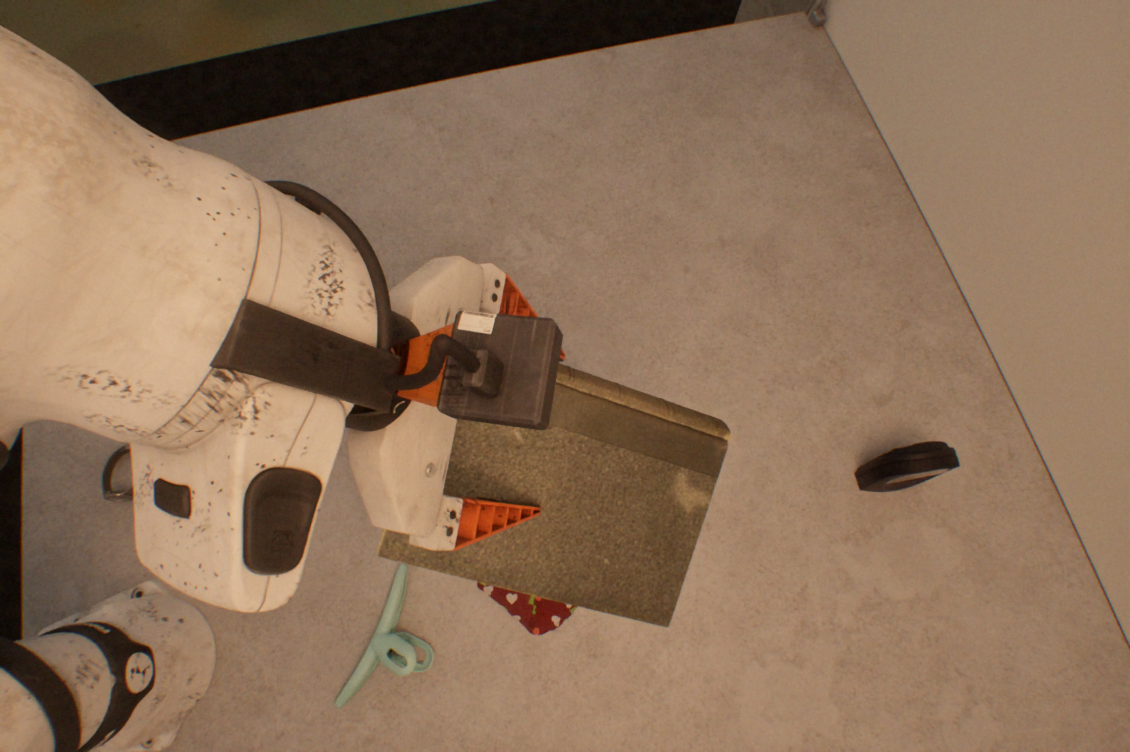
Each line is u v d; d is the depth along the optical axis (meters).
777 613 0.640
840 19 0.854
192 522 0.156
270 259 0.143
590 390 0.345
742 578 0.651
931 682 0.618
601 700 0.613
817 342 0.737
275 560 0.156
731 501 0.676
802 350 0.733
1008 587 0.648
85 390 0.124
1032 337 0.667
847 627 0.635
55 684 0.429
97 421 0.134
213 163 0.145
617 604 0.353
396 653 0.622
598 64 0.869
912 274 0.767
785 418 0.707
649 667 0.623
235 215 0.138
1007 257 0.675
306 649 0.626
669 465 0.358
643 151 0.822
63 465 0.684
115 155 0.116
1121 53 0.498
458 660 0.624
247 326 0.135
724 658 0.626
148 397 0.131
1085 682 0.617
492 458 0.333
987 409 0.711
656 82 0.860
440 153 0.819
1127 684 0.616
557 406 0.341
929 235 0.785
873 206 0.798
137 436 0.141
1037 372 0.672
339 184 0.803
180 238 0.126
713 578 0.651
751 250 0.775
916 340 0.738
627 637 0.632
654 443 0.355
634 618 0.356
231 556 0.147
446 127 0.833
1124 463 0.589
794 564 0.655
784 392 0.716
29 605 0.635
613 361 0.727
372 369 0.163
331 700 0.611
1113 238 0.548
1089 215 0.565
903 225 0.789
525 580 0.340
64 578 0.645
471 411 0.178
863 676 0.620
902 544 0.662
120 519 0.665
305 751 0.595
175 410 0.136
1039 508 0.675
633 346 0.734
